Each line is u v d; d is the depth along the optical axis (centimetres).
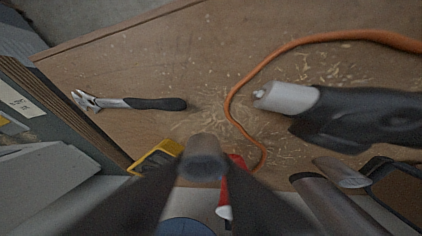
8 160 25.1
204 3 9.9
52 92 27.4
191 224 16.7
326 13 9.3
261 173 24.5
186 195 31.0
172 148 19.6
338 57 10.9
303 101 9.1
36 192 27.8
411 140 8.5
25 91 23.9
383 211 20.9
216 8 10.0
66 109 29.3
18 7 80.5
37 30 88.1
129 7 72.6
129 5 72.0
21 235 27.5
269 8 9.6
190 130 19.4
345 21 9.4
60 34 87.6
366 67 11.1
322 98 8.4
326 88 8.6
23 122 30.8
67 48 13.8
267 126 16.9
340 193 17.4
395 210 16.0
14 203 24.8
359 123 7.9
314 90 9.1
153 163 20.9
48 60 15.0
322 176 20.8
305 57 11.2
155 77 14.5
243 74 13.0
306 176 21.1
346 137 8.8
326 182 19.4
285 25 10.1
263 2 9.4
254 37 10.8
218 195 29.5
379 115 7.3
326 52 10.8
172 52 12.5
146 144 23.5
